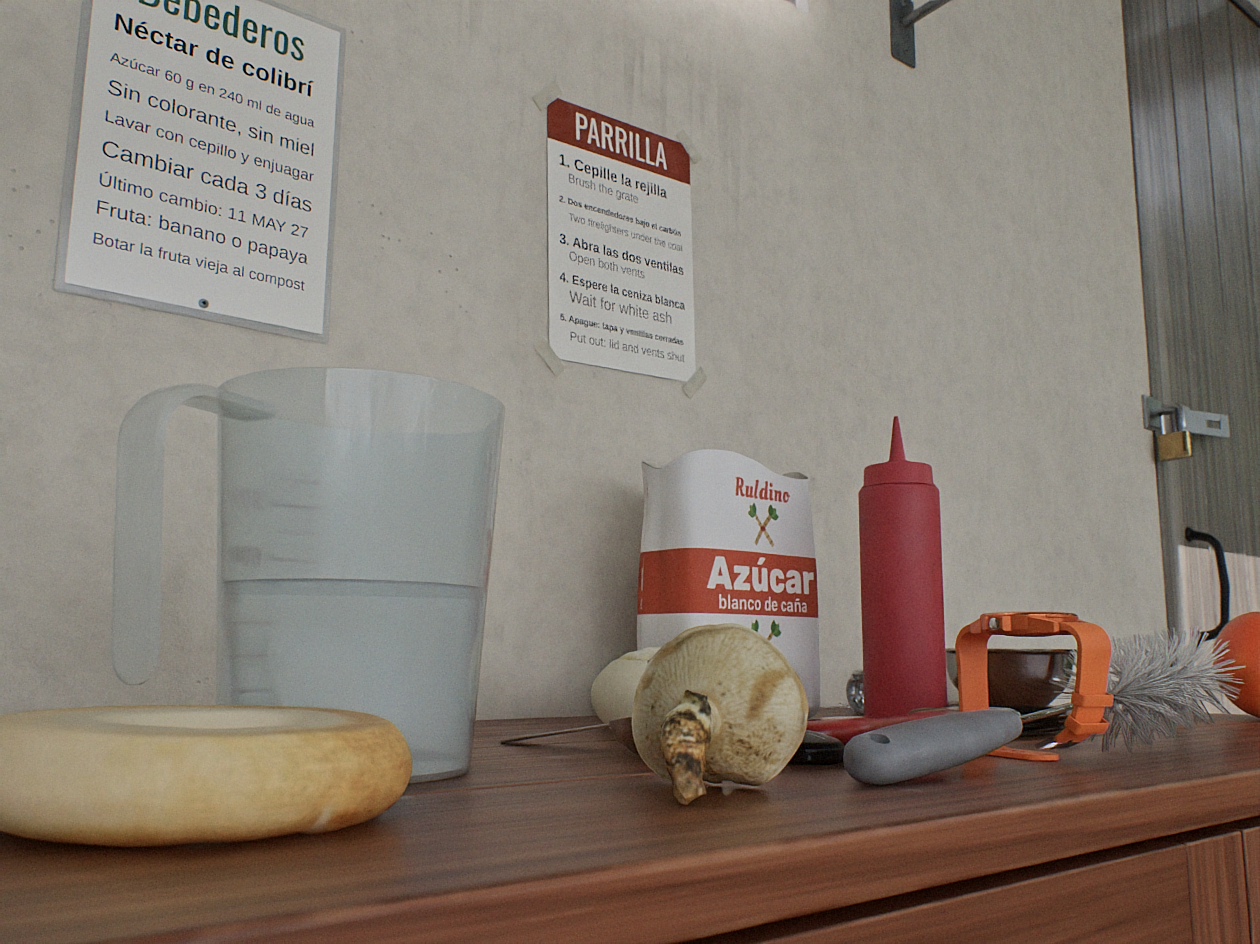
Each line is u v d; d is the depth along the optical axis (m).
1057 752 0.512
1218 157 1.652
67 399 0.575
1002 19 1.275
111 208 0.597
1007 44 1.275
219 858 0.237
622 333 0.830
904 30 1.130
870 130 1.075
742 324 0.920
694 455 0.703
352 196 0.698
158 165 0.616
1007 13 1.284
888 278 1.064
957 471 1.099
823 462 0.966
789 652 0.729
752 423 0.913
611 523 0.802
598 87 0.848
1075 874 0.346
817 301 0.989
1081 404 1.281
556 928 0.222
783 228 0.971
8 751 0.246
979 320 1.161
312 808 0.257
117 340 0.595
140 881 0.213
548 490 0.769
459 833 0.272
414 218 0.726
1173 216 1.518
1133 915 0.366
